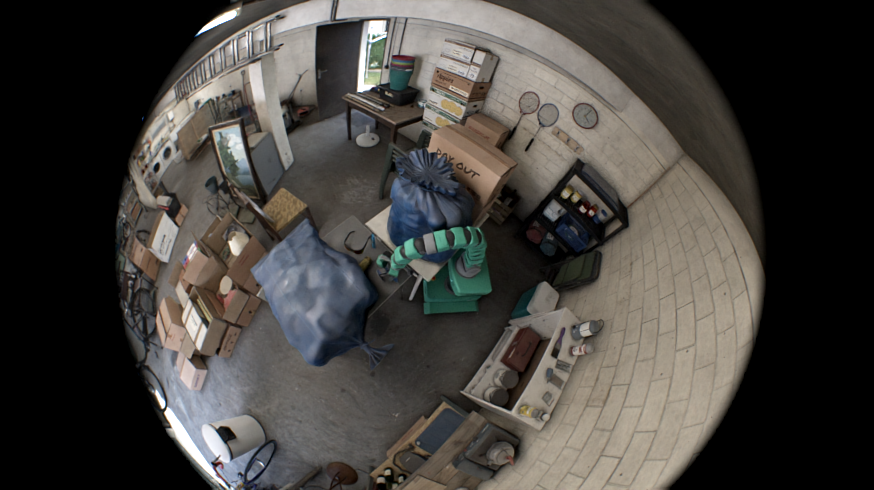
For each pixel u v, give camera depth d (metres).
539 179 2.195
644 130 0.971
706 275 0.355
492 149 1.173
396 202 1.080
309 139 2.624
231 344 1.108
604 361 0.824
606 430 0.451
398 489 0.587
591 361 0.927
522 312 1.871
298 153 2.433
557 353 1.039
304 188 2.179
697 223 0.509
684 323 0.409
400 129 3.047
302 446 0.952
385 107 2.037
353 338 0.886
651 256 0.918
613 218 1.745
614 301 1.095
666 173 1.000
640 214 1.286
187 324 0.683
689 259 0.527
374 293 0.974
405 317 1.822
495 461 0.658
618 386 0.599
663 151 0.920
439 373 1.649
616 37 0.223
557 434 0.682
